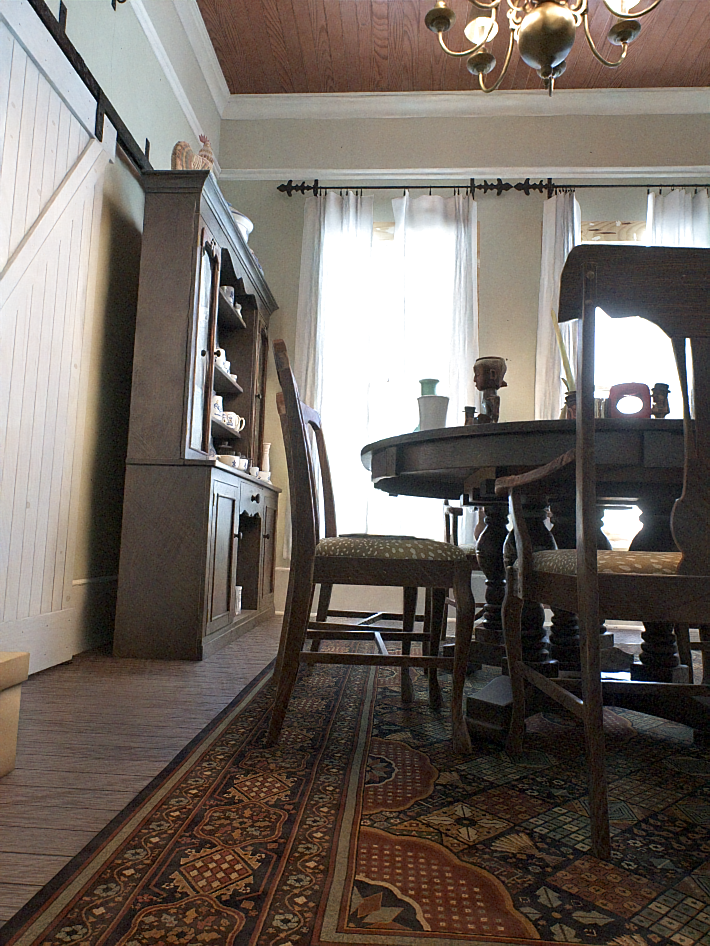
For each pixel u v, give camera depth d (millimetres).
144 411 2615
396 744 1538
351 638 1881
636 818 1161
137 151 2856
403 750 1494
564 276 1126
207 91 4129
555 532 2034
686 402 1109
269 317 4185
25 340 2077
